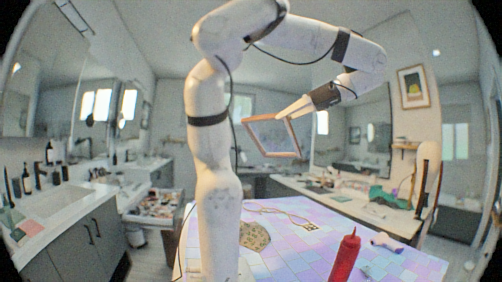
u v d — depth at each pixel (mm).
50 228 184
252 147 3637
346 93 368
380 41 1045
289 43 301
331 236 580
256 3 204
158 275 1005
